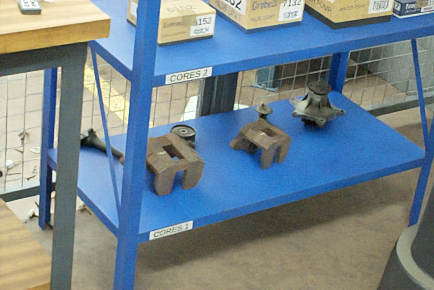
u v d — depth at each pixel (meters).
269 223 3.164
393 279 2.736
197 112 3.216
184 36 2.574
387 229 3.209
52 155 2.885
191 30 2.578
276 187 2.877
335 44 2.691
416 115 3.880
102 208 2.694
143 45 2.352
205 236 3.068
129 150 2.494
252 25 2.667
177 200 2.766
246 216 3.182
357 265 3.031
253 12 2.649
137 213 2.578
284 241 3.092
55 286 2.354
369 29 2.789
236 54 2.562
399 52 4.005
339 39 2.710
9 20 1.998
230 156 2.990
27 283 2.338
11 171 3.245
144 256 2.951
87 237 2.997
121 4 2.742
